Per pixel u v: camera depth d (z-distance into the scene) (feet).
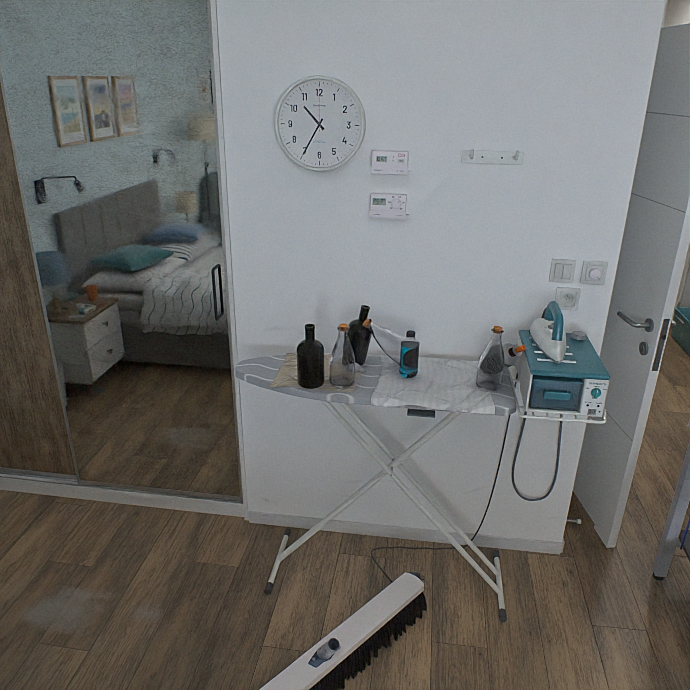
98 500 9.430
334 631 6.632
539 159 6.517
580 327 7.196
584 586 7.959
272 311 7.661
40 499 9.436
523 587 7.939
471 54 6.204
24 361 8.659
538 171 6.568
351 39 6.301
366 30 6.248
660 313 7.194
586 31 5.976
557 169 6.532
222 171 7.048
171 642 7.078
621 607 7.635
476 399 6.454
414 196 6.857
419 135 6.590
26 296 8.227
